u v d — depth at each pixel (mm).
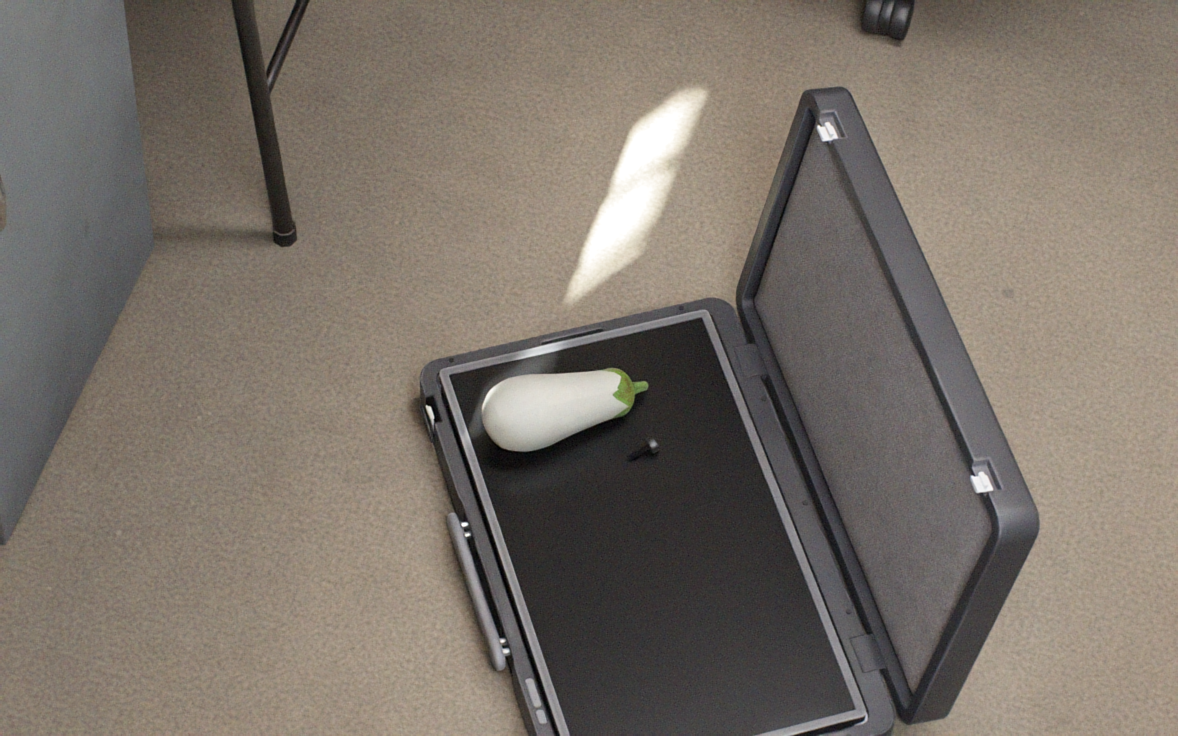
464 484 3286
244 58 3289
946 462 3002
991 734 3187
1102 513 3342
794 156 3254
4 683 3194
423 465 3358
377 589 3269
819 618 3196
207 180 3573
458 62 3681
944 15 3741
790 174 3276
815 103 3174
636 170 3594
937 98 3666
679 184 3584
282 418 3389
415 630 3242
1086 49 3716
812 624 3192
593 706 3132
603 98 3654
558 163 3598
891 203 3106
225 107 3635
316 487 3339
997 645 3247
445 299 3484
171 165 3584
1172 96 3677
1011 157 3618
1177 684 3224
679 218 3556
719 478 3290
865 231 3097
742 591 3212
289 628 3240
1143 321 3489
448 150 3605
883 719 3138
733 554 3238
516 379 3271
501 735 3174
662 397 3348
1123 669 3233
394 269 3506
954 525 3001
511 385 3263
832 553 3248
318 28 3706
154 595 3258
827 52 3703
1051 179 3601
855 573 3234
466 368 3361
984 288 3510
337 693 3197
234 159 3591
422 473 3352
